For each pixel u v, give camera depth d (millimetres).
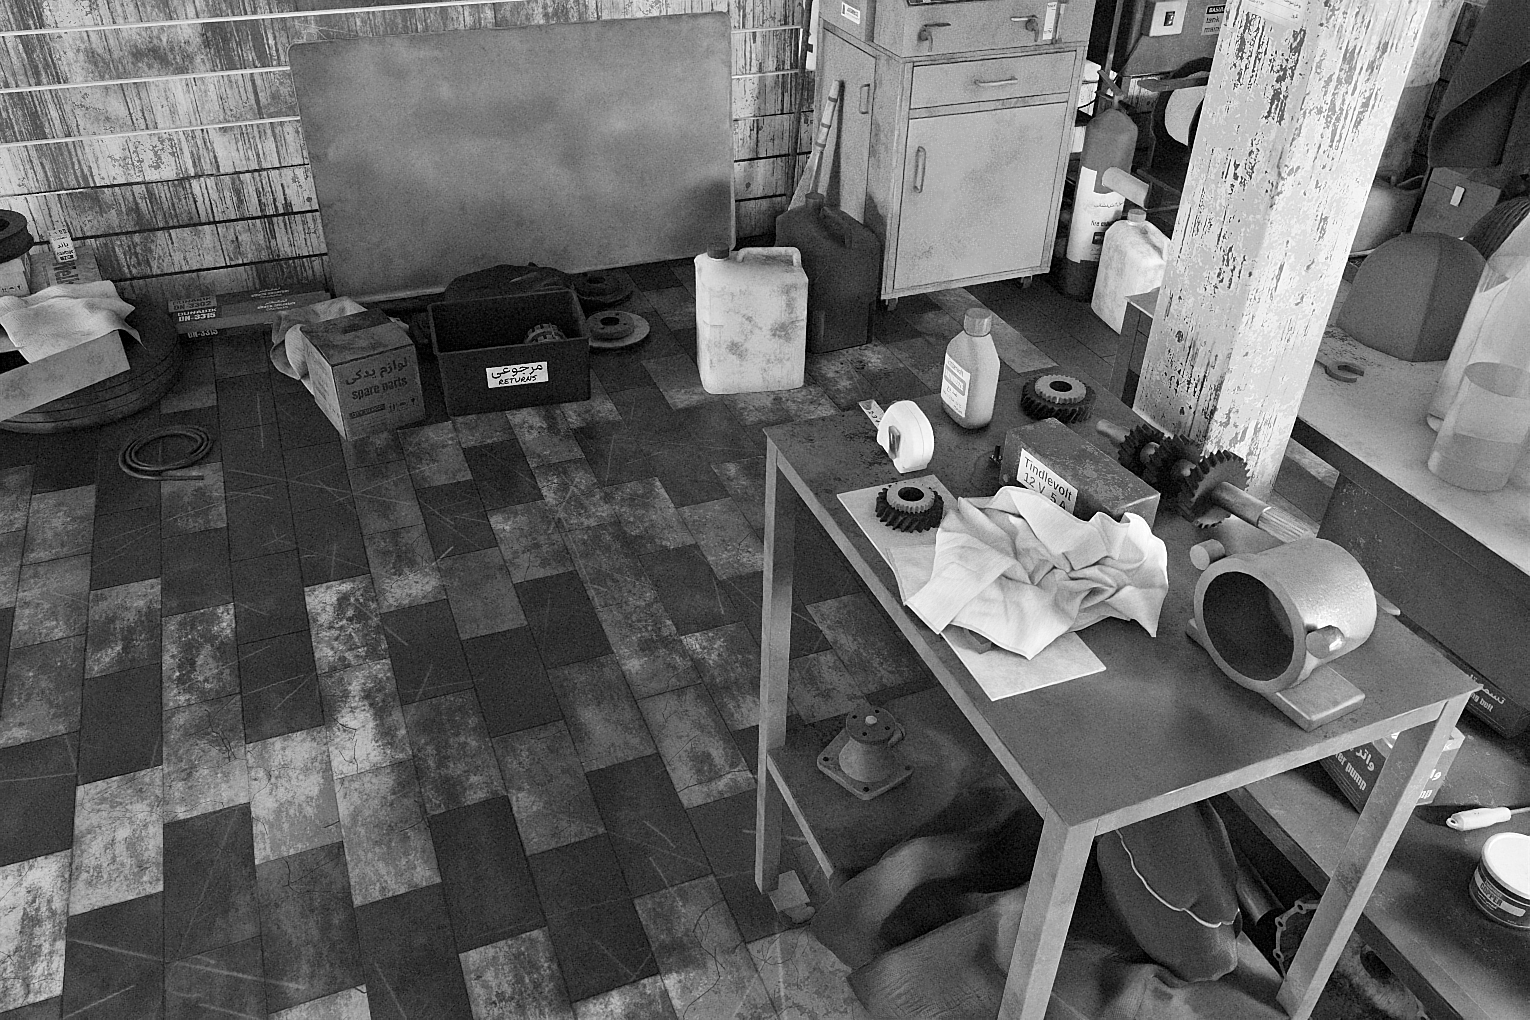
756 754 2295
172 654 2486
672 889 2041
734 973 1914
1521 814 1786
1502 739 1910
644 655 2514
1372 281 1686
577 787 2219
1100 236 3807
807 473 1366
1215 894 1357
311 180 3643
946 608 1147
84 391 3105
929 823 1620
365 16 3452
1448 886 1677
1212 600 1096
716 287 3211
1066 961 1443
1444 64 4600
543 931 1969
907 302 3913
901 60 3340
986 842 1569
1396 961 1598
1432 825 1765
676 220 4104
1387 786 1189
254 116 3486
